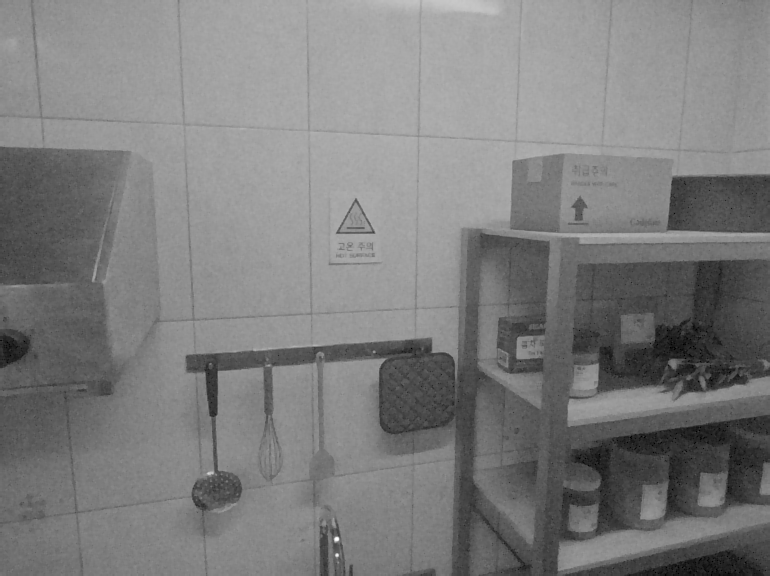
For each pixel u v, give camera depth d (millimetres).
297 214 1146
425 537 1365
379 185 1190
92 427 1087
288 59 1093
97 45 989
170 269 1086
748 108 1417
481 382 1346
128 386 1096
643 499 1107
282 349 1173
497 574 1431
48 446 1068
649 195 1063
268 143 1106
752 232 1123
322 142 1139
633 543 1076
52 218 667
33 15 953
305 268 1168
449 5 1176
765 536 1160
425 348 1277
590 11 1281
